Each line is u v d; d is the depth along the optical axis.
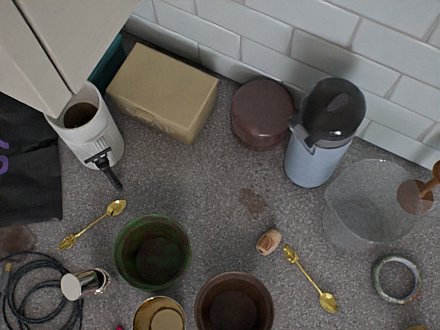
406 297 0.818
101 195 0.874
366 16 0.618
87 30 0.304
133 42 0.968
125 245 0.786
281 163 0.892
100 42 0.325
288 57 0.781
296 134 0.706
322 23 0.668
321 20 0.664
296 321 0.809
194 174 0.886
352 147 0.902
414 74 0.671
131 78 0.855
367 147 0.902
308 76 0.799
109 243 0.848
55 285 0.823
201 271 0.833
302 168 0.784
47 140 0.895
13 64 0.258
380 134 0.853
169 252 0.839
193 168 0.889
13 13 0.238
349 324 0.807
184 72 0.859
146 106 0.839
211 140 0.906
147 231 0.814
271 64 0.820
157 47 0.965
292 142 0.757
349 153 0.898
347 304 0.817
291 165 0.813
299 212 0.865
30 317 0.810
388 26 0.617
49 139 0.894
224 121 0.917
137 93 0.846
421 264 0.837
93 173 0.886
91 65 0.328
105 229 0.855
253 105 0.841
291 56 0.772
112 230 0.855
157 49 0.964
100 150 0.815
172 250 0.840
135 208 0.866
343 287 0.825
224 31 0.800
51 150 0.883
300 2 0.652
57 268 0.827
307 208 0.867
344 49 0.698
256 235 0.852
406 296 0.821
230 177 0.884
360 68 0.716
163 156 0.896
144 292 0.823
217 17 0.774
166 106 0.839
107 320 0.809
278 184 0.880
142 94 0.846
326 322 0.808
